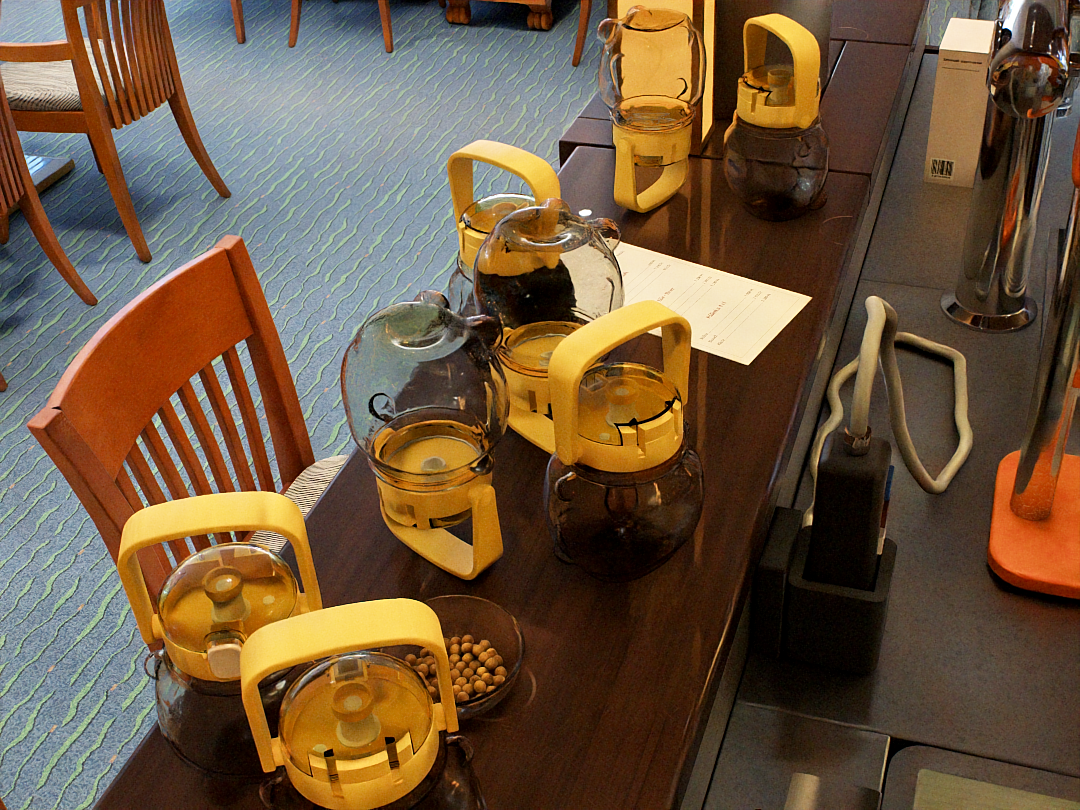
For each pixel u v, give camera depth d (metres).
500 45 4.935
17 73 3.636
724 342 1.266
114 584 2.635
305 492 1.654
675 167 1.530
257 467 1.695
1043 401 1.187
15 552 2.728
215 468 1.607
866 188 1.520
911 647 1.176
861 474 1.042
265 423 3.055
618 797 0.847
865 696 1.133
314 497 1.643
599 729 0.893
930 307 1.630
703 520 1.061
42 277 3.675
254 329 1.624
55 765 2.266
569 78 4.639
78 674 2.439
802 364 1.232
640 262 1.398
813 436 1.498
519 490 1.104
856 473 1.043
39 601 2.604
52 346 3.376
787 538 1.141
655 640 0.957
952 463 1.360
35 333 3.433
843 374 1.501
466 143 4.242
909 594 1.230
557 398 0.910
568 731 0.893
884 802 1.044
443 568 1.027
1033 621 1.193
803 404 1.214
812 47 1.332
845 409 1.468
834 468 1.048
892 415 1.208
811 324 1.286
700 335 1.278
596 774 0.863
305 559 0.783
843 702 1.129
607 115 1.713
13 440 3.051
